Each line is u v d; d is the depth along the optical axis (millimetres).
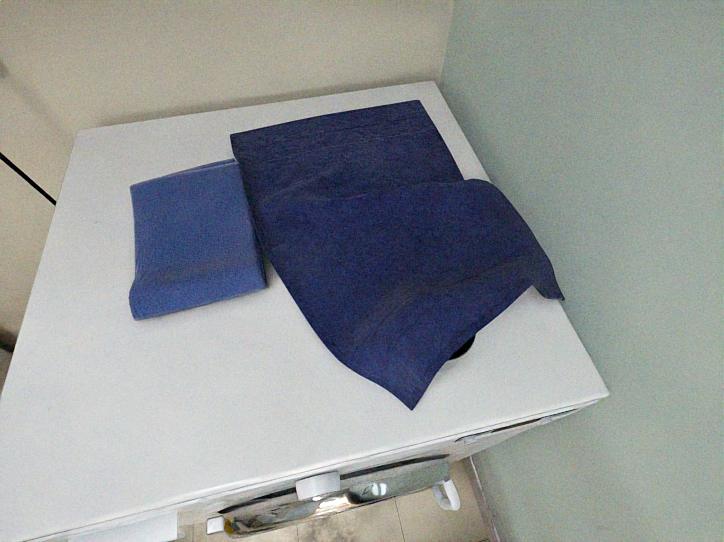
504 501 930
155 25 627
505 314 469
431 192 542
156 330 463
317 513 552
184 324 466
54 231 547
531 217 585
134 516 383
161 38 644
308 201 531
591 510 576
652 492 447
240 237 510
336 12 670
